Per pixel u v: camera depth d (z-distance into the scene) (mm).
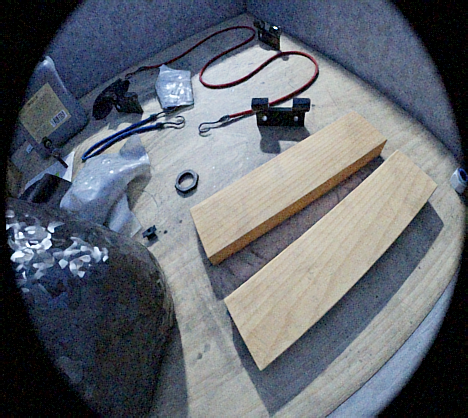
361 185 319
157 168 467
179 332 297
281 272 279
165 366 277
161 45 778
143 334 213
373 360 238
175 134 513
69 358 138
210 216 339
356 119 388
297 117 445
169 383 266
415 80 378
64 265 157
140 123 556
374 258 264
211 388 257
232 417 237
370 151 348
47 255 151
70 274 157
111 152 528
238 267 330
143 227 397
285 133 452
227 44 709
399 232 274
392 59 406
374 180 319
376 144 352
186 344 288
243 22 790
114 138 542
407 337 240
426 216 312
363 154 346
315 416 222
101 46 671
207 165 445
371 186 315
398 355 223
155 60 753
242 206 338
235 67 620
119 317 184
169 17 725
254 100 423
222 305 307
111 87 698
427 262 279
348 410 197
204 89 589
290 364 256
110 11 614
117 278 188
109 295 177
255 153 439
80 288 159
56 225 178
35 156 613
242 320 258
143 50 756
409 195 296
